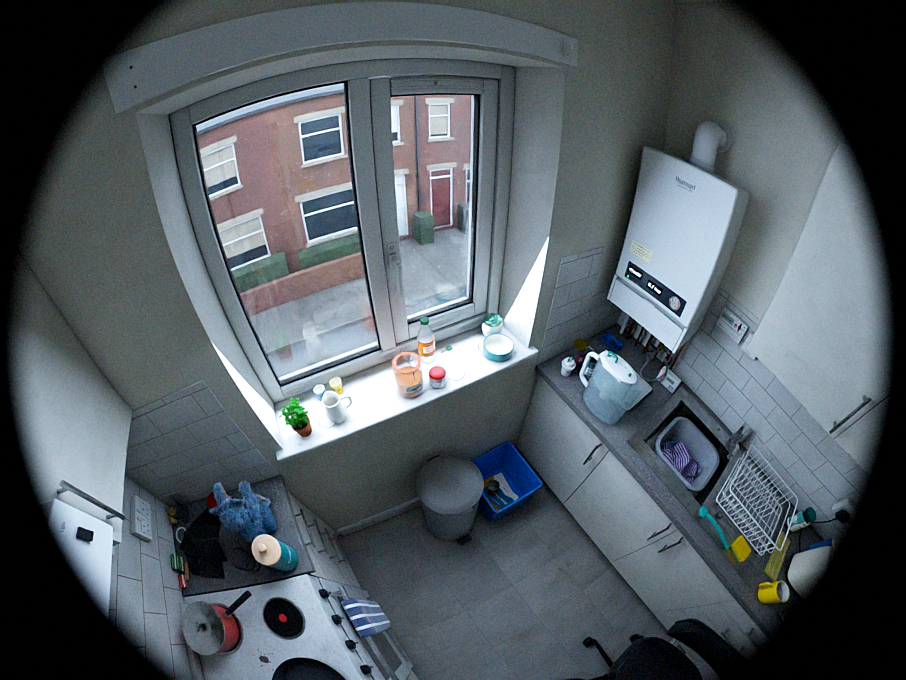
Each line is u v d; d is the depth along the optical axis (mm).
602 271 1260
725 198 647
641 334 1451
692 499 860
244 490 815
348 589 1012
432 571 1466
